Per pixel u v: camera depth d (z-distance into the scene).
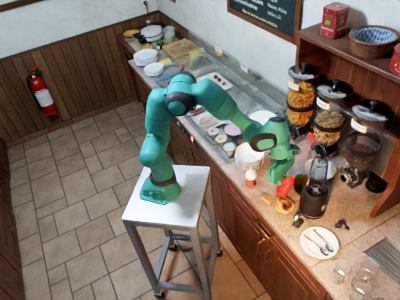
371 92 1.557
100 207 2.973
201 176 1.833
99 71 3.804
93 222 2.858
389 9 1.338
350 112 1.489
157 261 2.507
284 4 1.851
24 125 3.746
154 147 1.474
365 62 1.308
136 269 2.480
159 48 3.182
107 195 3.071
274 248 1.719
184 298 2.274
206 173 1.845
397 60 1.188
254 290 2.255
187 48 3.049
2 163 3.216
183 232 2.669
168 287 2.130
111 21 3.564
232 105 1.314
